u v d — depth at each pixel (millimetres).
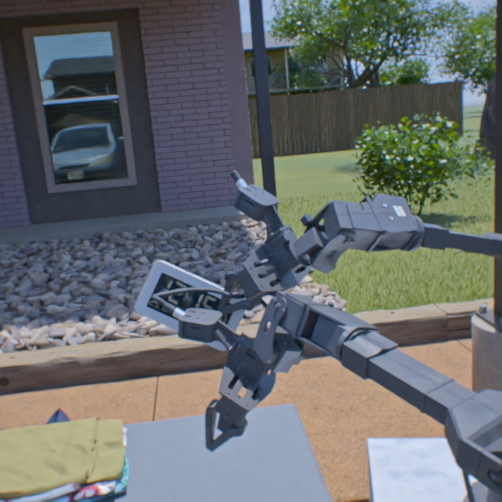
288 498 856
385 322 2963
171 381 2806
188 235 5511
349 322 635
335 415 2361
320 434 2231
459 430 475
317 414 2381
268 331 686
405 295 3727
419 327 2977
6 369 2816
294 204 7888
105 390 2774
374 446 1153
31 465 945
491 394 519
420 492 1005
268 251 758
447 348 2909
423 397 529
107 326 3150
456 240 748
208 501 865
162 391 2708
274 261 756
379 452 1132
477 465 457
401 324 2971
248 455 974
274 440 1012
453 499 980
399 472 1065
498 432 491
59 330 3127
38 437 1038
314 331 651
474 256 4544
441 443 1144
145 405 2589
